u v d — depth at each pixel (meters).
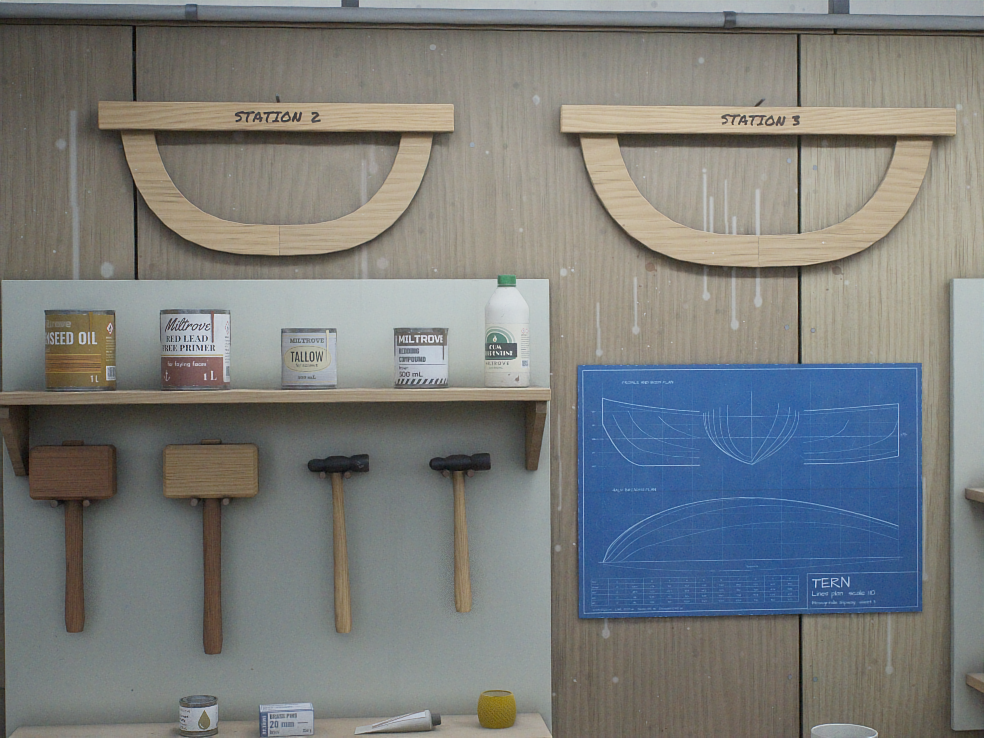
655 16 2.637
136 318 2.574
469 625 2.628
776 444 2.688
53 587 2.568
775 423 2.687
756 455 2.685
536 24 2.632
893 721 2.716
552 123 2.652
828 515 2.698
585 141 2.640
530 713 2.636
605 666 2.672
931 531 2.718
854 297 2.701
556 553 2.662
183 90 2.598
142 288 2.574
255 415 2.593
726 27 2.658
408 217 2.633
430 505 2.620
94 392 2.403
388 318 2.610
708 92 2.675
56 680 2.570
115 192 2.589
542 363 2.634
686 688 2.684
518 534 2.634
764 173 2.685
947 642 2.723
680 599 2.677
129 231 2.592
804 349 2.694
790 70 2.687
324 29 2.617
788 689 2.700
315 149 2.618
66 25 2.579
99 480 2.502
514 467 2.632
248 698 2.598
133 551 2.578
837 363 2.700
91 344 2.438
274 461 2.597
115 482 2.544
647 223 2.651
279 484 2.598
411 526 2.618
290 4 2.844
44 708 2.569
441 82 2.635
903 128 2.669
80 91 2.582
